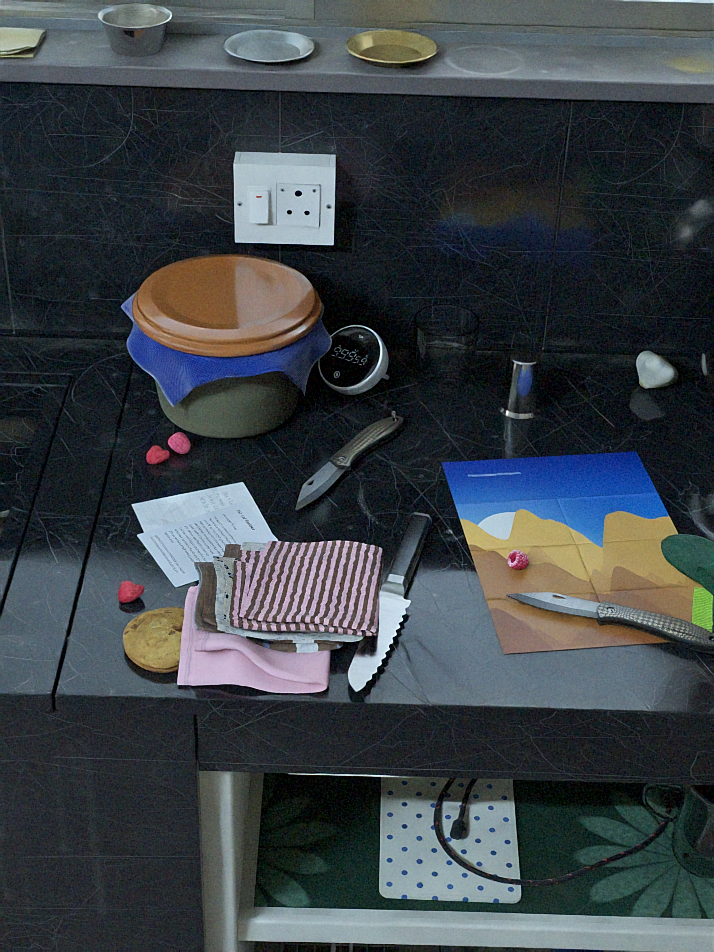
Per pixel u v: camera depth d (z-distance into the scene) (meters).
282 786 1.684
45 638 1.364
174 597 1.415
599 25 1.672
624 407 1.700
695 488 1.578
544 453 1.622
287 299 1.594
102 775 1.364
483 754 1.345
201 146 1.652
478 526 1.514
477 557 1.474
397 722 1.323
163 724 1.327
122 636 1.369
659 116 1.627
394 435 1.635
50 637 1.366
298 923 1.541
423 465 1.598
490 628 1.392
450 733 1.330
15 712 1.320
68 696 1.307
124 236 1.715
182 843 1.415
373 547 1.469
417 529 1.482
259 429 1.620
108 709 1.315
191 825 1.401
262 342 1.538
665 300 1.755
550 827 1.647
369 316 1.771
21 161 1.664
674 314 1.766
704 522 1.532
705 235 1.707
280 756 1.349
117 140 1.649
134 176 1.673
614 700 1.321
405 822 1.642
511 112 1.626
